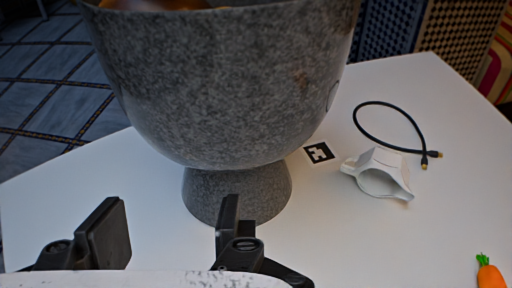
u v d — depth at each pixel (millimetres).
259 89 296
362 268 545
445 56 1103
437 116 695
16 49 2243
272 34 250
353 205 593
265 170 513
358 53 1286
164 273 95
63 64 2078
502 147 665
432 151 634
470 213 591
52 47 2198
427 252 557
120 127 1772
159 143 378
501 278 494
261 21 236
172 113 320
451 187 614
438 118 692
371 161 546
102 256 139
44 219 586
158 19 229
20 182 624
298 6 233
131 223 579
